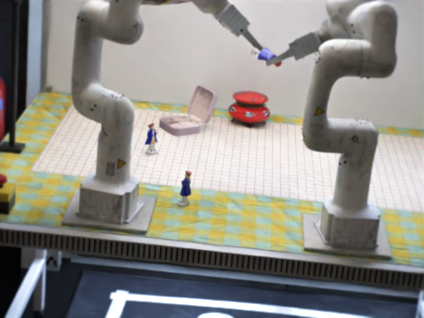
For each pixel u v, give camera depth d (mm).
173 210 2597
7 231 2428
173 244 2421
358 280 2418
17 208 2524
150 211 2553
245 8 3288
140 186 2723
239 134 3178
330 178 2899
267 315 3785
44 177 2722
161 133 3123
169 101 3404
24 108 3826
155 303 3793
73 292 3816
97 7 2407
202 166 2897
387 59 2301
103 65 3377
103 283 3901
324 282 4072
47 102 3303
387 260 2437
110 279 3935
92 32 2425
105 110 2430
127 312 3713
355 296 4003
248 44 3326
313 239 2485
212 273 4066
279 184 2822
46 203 2567
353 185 2446
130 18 2356
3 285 3835
